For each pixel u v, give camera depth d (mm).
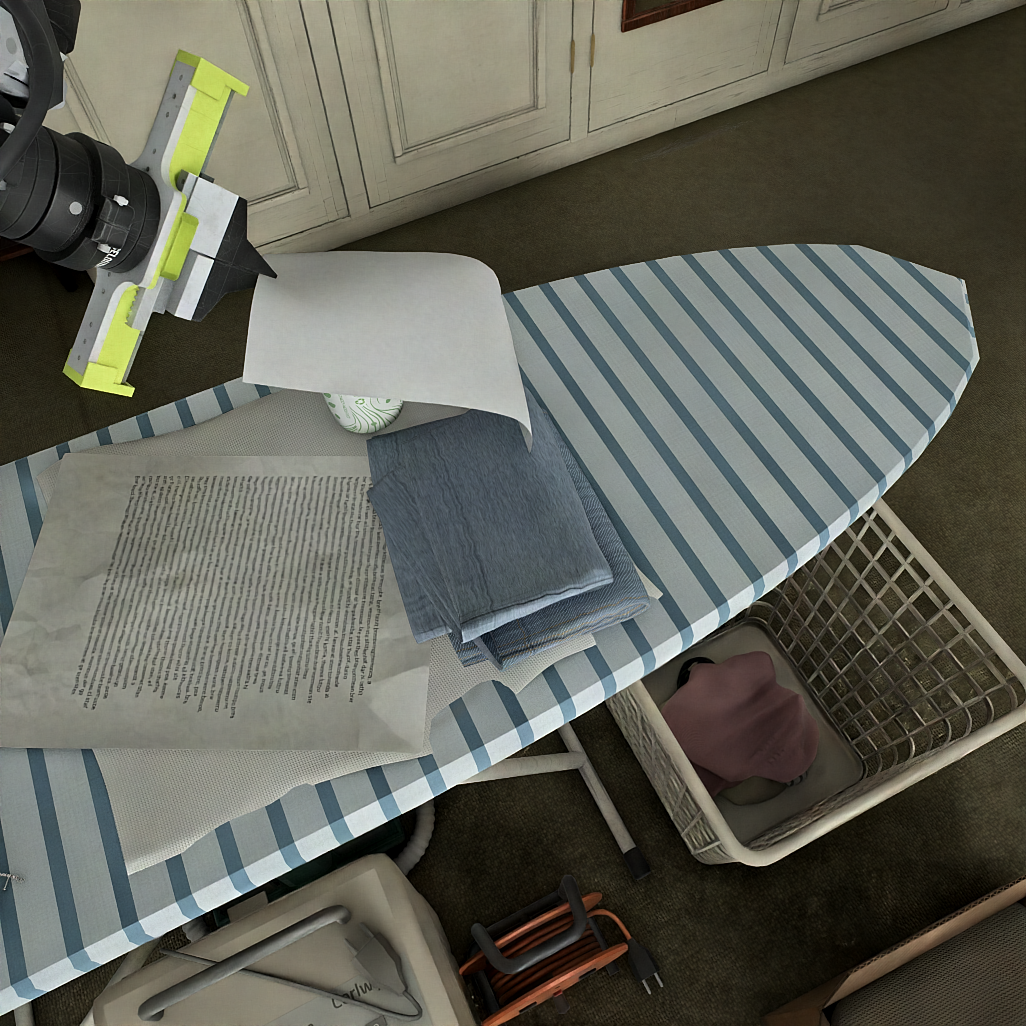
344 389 536
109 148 446
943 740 1388
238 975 811
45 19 389
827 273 720
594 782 1349
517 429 615
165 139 467
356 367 542
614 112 2041
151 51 1494
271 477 633
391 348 552
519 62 1826
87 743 533
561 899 1169
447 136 1884
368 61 1682
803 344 682
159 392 1821
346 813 509
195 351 1877
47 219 422
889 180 2079
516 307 713
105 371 499
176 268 478
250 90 1620
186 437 655
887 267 721
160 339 1899
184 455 647
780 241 1985
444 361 559
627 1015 1208
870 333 685
